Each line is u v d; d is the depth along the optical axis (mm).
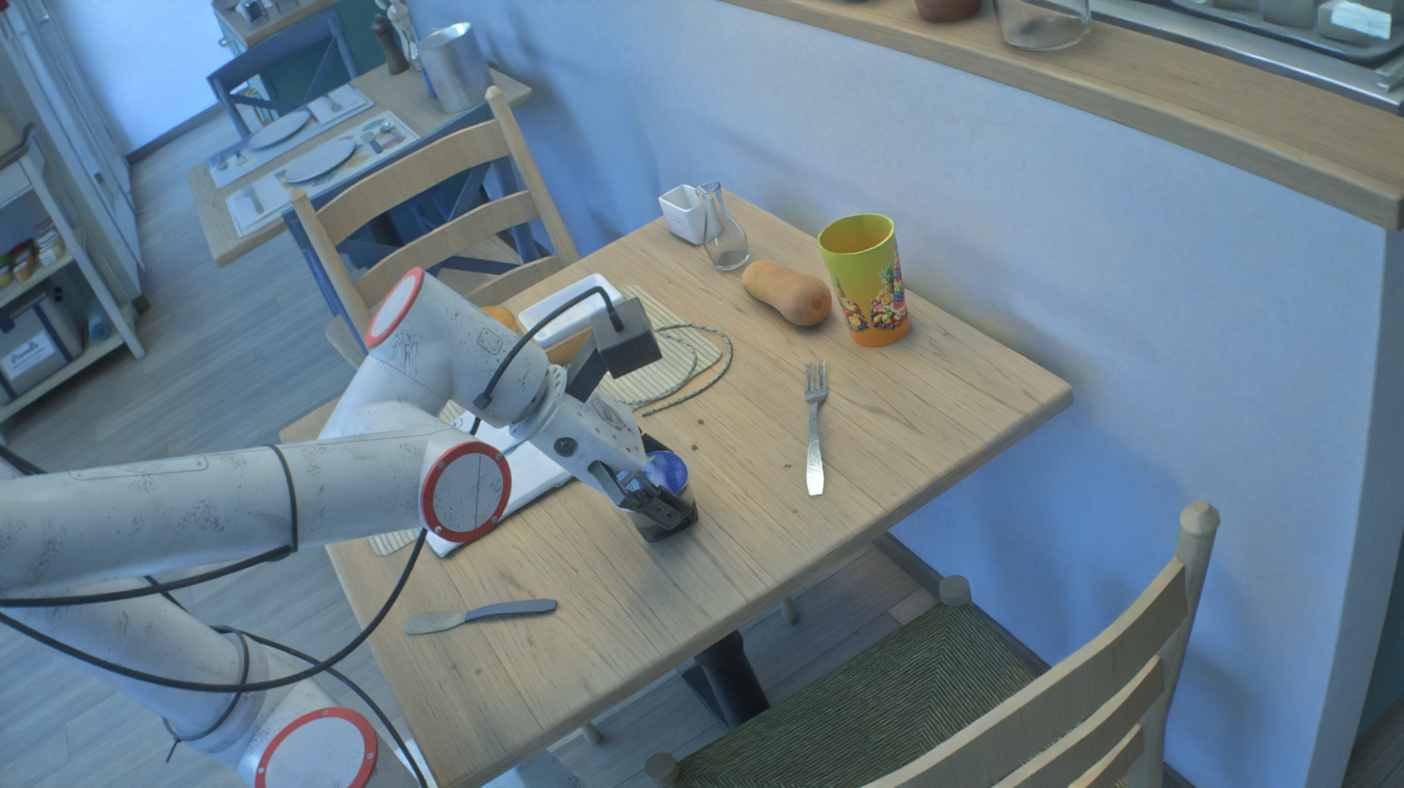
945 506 1694
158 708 854
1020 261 1171
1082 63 946
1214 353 966
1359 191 708
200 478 703
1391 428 854
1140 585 1298
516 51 2350
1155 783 983
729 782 1200
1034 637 1656
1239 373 948
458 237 1788
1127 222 980
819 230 1561
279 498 737
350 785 825
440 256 1787
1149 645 744
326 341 3225
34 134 3342
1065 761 798
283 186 2180
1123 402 1139
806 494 1086
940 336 1216
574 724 964
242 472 726
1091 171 985
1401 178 696
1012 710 686
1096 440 1224
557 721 954
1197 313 959
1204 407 1019
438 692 1013
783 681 1857
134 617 812
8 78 3253
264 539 736
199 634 876
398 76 2544
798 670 1866
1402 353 808
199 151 5293
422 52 2130
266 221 2055
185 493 691
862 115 1287
